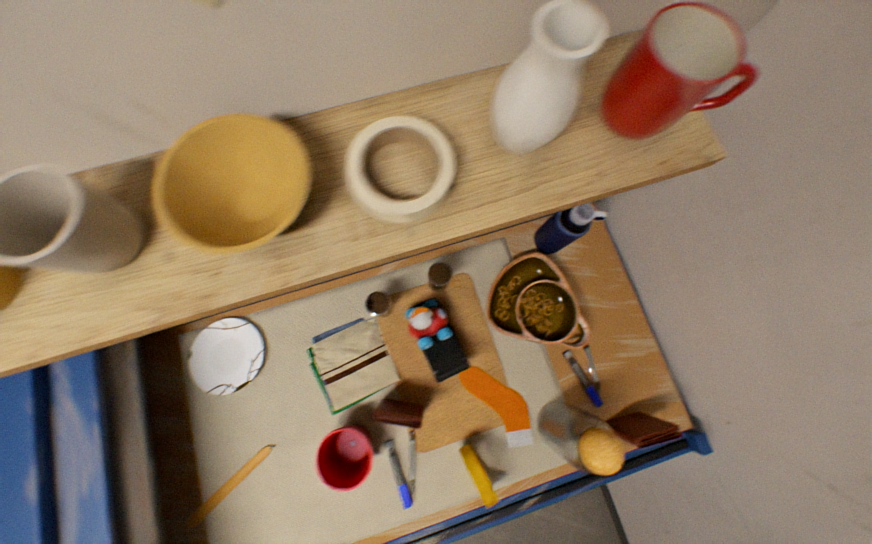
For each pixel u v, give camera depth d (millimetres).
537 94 272
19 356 304
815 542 599
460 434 736
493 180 354
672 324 783
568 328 763
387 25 297
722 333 660
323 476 633
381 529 696
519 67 274
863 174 406
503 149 362
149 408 705
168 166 292
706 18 300
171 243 331
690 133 372
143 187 343
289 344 773
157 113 310
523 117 291
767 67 468
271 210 332
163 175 289
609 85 346
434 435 735
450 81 379
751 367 621
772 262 534
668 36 324
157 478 672
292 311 789
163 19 239
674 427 638
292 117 364
